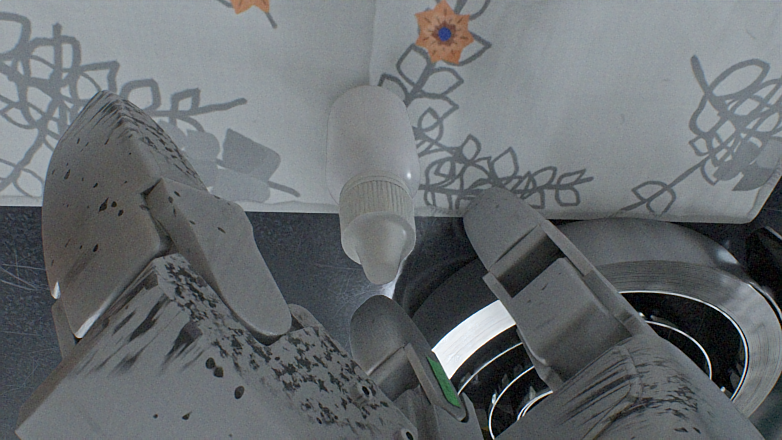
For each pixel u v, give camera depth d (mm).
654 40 164
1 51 151
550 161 188
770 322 210
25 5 144
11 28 147
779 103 181
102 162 77
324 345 71
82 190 78
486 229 170
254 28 153
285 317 68
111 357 57
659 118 180
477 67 164
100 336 57
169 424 56
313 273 213
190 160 177
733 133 187
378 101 152
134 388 56
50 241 80
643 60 168
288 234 200
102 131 81
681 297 239
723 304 202
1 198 180
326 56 159
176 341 55
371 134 137
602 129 181
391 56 160
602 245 192
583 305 124
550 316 130
